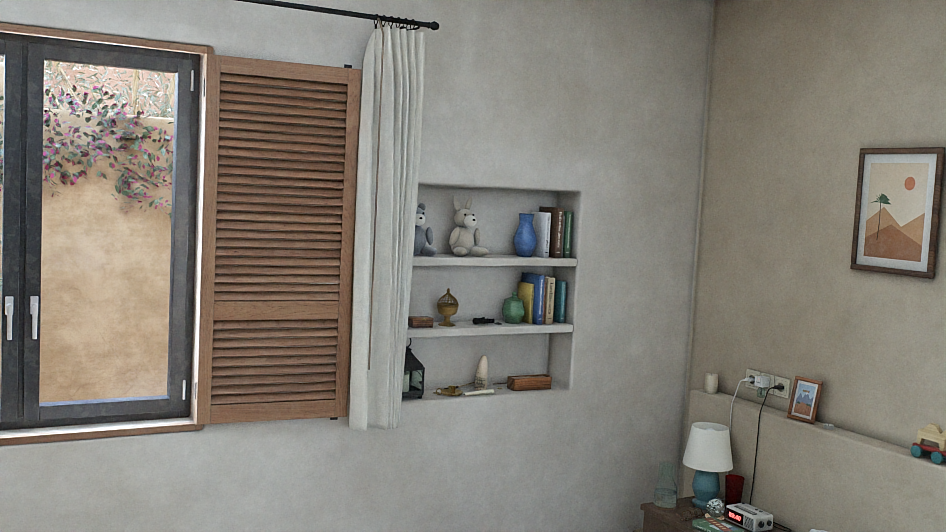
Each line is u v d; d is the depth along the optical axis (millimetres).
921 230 3510
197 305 3479
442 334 3964
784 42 4120
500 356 4345
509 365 4373
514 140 4039
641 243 4426
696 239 4585
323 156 3574
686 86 4467
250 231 3494
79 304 6070
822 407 3930
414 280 4095
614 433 4456
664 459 4623
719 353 4456
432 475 4001
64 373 6066
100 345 6156
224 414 3503
